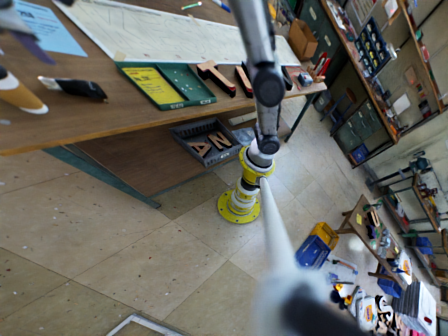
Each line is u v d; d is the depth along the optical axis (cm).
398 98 199.4
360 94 226.0
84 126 37.5
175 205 104.5
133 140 83.4
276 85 27.1
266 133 41.0
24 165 72.1
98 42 42.1
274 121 37.5
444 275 371.3
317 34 169.3
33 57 34.9
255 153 49.5
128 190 68.1
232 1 17.8
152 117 46.4
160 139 91.1
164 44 52.5
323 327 5.7
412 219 343.5
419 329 253.8
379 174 306.1
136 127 44.2
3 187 67.7
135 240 89.3
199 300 101.6
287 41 100.7
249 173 61.8
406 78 188.1
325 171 221.4
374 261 253.1
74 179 80.3
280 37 95.9
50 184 75.4
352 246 223.3
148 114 45.9
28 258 67.8
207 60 61.3
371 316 196.3
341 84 230.0
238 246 124.3
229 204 117.1
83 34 40.9
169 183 89.2
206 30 64.0
